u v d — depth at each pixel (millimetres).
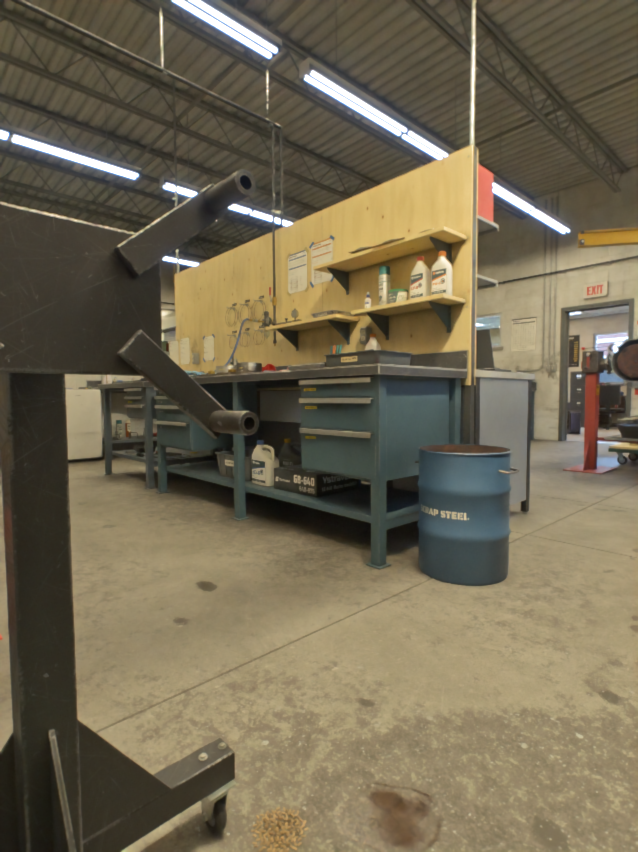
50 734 557
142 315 503
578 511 3031
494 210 8400
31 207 8169
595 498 3400
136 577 1950
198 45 4437
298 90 4482
